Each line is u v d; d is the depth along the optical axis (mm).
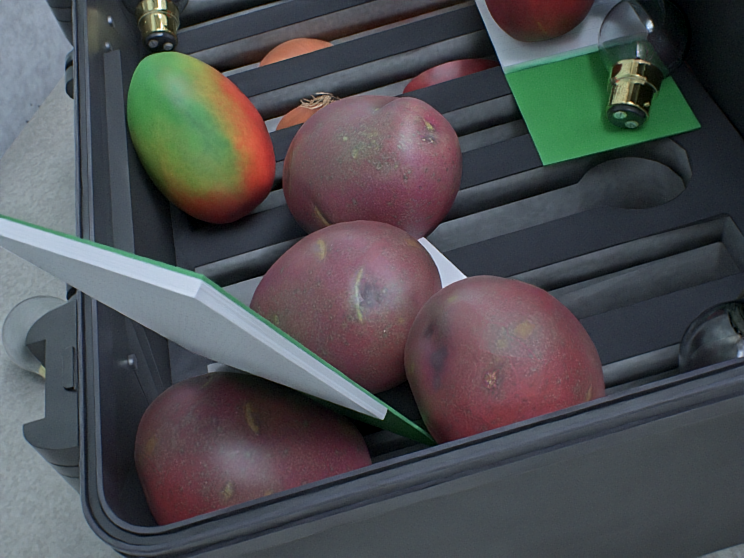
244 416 313
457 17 539
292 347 232
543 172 456
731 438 315
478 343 294
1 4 660
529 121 470
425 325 315
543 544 352
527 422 279
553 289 428
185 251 458
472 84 499
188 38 575
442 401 303
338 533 302
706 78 462
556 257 414
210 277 460
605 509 339
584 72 486
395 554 326
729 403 286
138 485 330
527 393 291
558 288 429
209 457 304
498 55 504
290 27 567
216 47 566
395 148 377
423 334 314
